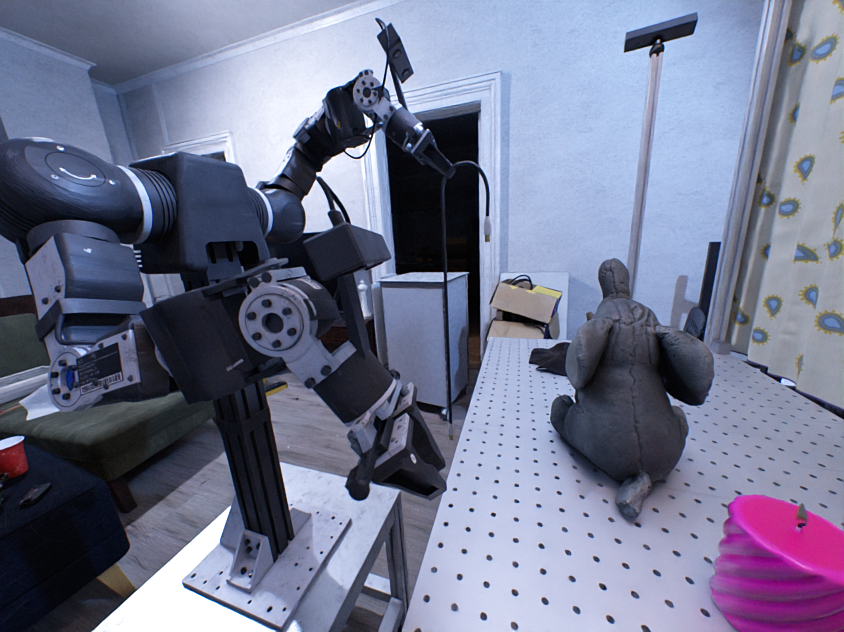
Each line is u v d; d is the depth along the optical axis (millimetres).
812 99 568
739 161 689
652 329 382
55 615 976
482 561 305
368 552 642
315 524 701
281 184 616
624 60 1806
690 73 1732
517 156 2106
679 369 358
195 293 236
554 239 2163
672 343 364
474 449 466
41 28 2217
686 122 1789
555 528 334
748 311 723
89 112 2667
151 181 395
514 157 2113
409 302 1814
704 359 340
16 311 2352
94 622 951
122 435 1322
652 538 318
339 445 1721
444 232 603
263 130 2668
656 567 291
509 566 299
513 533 332
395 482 237
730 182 1794
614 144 1921
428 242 6127
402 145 559
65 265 291
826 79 547
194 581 594
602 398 386
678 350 357
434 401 1909
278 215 578
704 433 472
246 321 217
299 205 622
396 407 278
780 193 644
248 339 223
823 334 530
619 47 1799
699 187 1844
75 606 998
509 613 262
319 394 243
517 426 516
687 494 367
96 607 992
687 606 260
